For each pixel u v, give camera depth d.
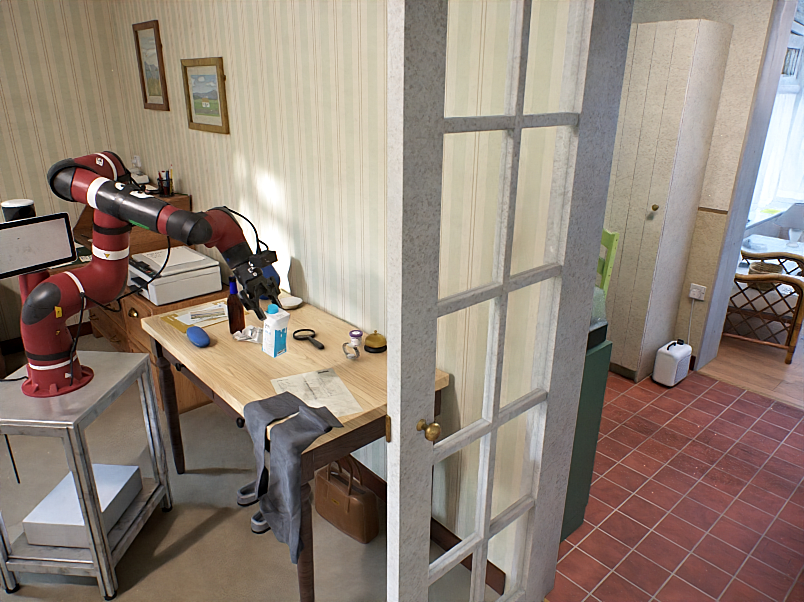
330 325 2.243
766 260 4.355
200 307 2.402
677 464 2.633
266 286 1.664
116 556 1.928
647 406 3.109
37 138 3.441
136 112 3.576
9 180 3.404
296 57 2.145
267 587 1.972
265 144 2.467
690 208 3.187
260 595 1.941
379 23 1.771
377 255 2.050
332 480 2.193
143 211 1.483
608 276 2.780
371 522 2.130
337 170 2.114
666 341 3.494
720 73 2.971
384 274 2.045
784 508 2.363
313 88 2.109
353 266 2.179
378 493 2.397
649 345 3.328
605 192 1.481
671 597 1.947
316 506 2.286
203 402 3.070
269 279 1.697
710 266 3.296
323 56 2.020
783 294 3.577
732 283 3.498
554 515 1.788
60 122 3.498
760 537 2.210
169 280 2.764
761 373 3.478
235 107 2.593
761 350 3.782
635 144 3.011
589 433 2.079
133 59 3.406
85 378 1.897
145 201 1.490
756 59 2.896
